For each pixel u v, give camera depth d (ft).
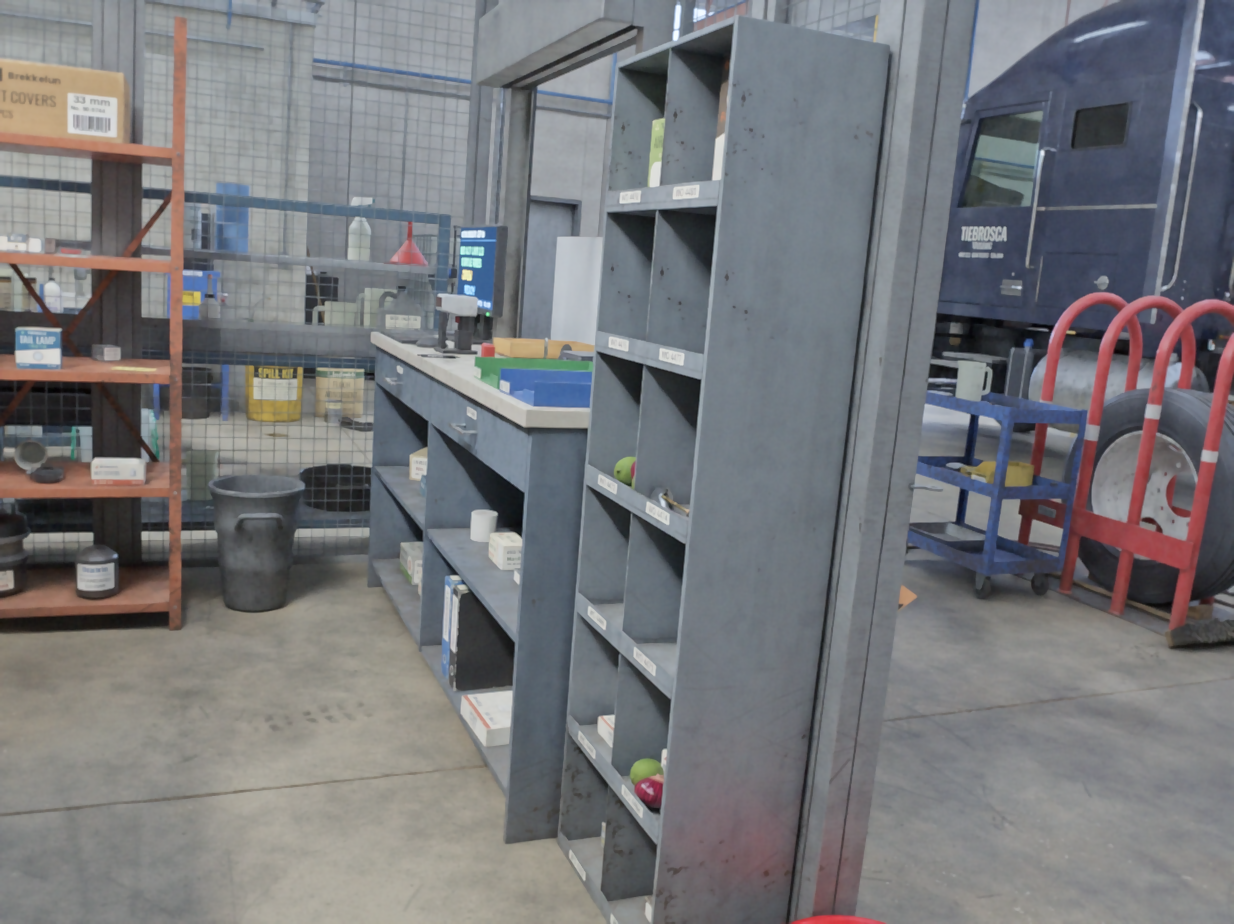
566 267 14.317
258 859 7.418
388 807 8.287
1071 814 9.035
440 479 10.475
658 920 6.356
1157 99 23.021
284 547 12.430
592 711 7.813
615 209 6.945
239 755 8.920
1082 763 10.081
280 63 25.804
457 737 9.619
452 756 9.240
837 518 6.316
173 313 11.010
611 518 7.561
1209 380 24.496
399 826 8.022
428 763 9.074
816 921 6.474
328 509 14.629
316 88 36.582
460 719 9.223
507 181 12.103
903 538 6.226
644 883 7.298
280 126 26.092
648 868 7.285
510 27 10.528
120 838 7.515
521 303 12.539
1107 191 24.328
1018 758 10.093
